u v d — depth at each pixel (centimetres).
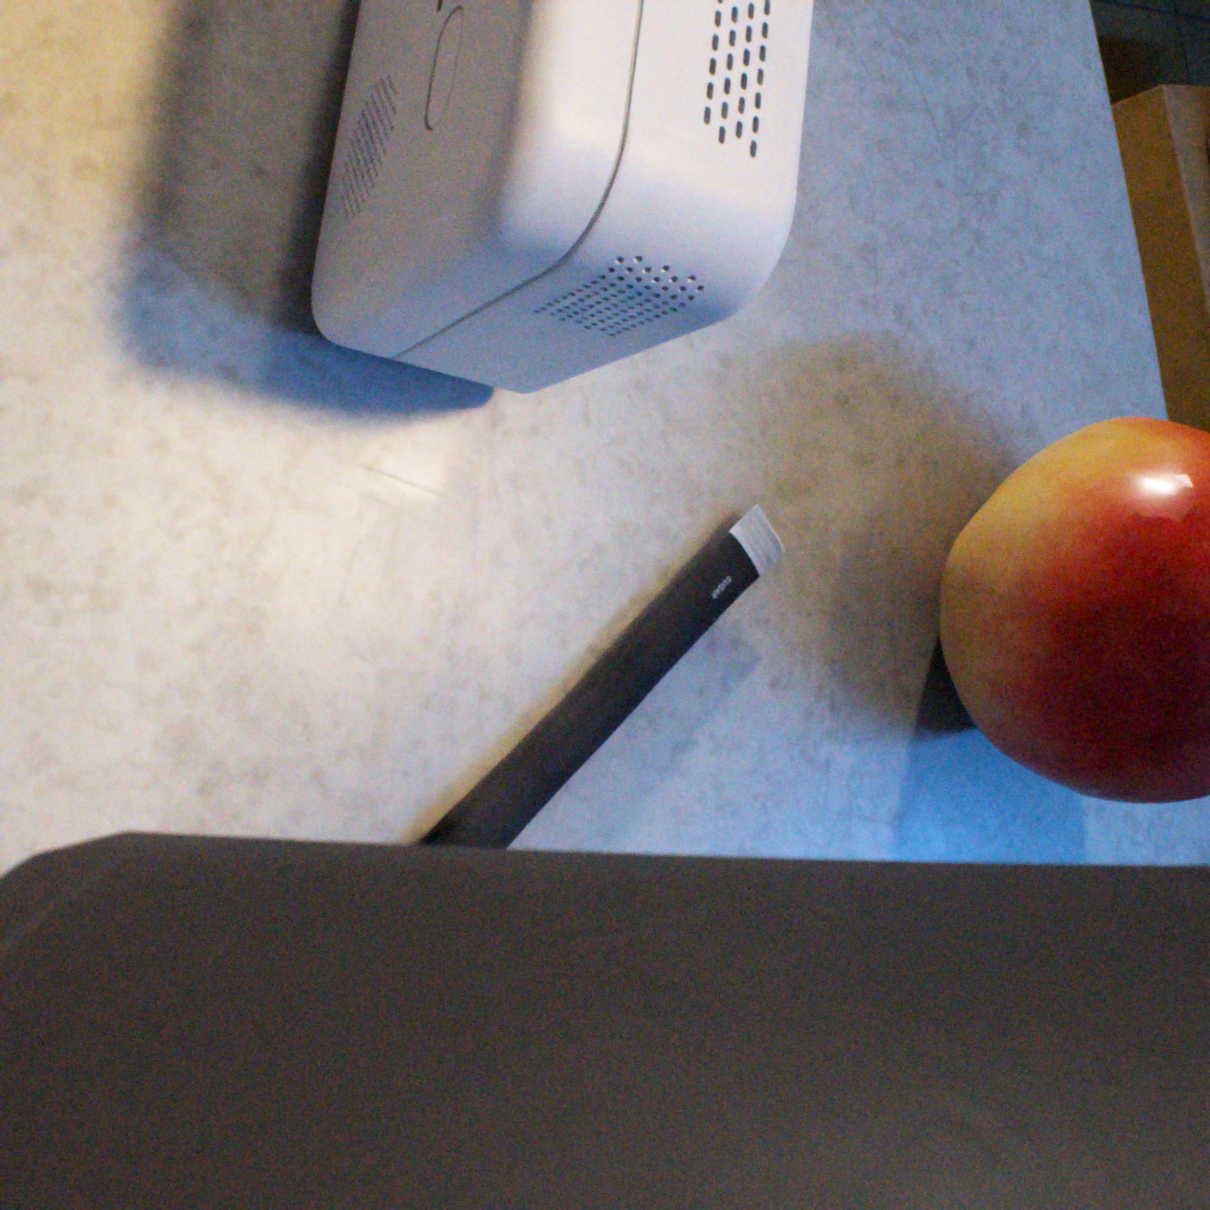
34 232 17.0
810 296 24.9
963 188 27.6
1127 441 22.7
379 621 19.7
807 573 24.7
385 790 19.7
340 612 19.4
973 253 27.7
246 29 18.7
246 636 18.5
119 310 17.6
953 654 24.1
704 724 23.2
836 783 24.9
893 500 26.0
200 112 18.3
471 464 20.7
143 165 17.8
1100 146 30.7
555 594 21.5
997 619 22.5
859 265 25.7
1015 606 22.2
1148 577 20.6
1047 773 23.4
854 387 25.5
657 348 22.8
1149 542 20.8
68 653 17.1
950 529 27.0
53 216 17.1
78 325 17.3
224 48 18.5
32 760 16.8
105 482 17.5
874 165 26.1
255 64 18.8
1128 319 31.0
